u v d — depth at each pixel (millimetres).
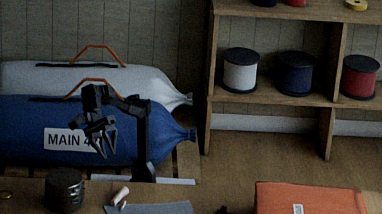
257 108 5517
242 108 5508
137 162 3806
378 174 5314
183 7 5201
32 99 4724
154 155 4746
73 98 4760
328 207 3545
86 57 5275
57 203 3511
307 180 5183
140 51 5291
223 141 5437
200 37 5289
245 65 5115
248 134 5534
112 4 5153
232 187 3803
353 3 5103
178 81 5394
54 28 5181
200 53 5331
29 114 4664
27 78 4980
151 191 3718
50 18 5153
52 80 4998
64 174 3553
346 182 5208
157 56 5314
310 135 5602
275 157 5350
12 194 3592
